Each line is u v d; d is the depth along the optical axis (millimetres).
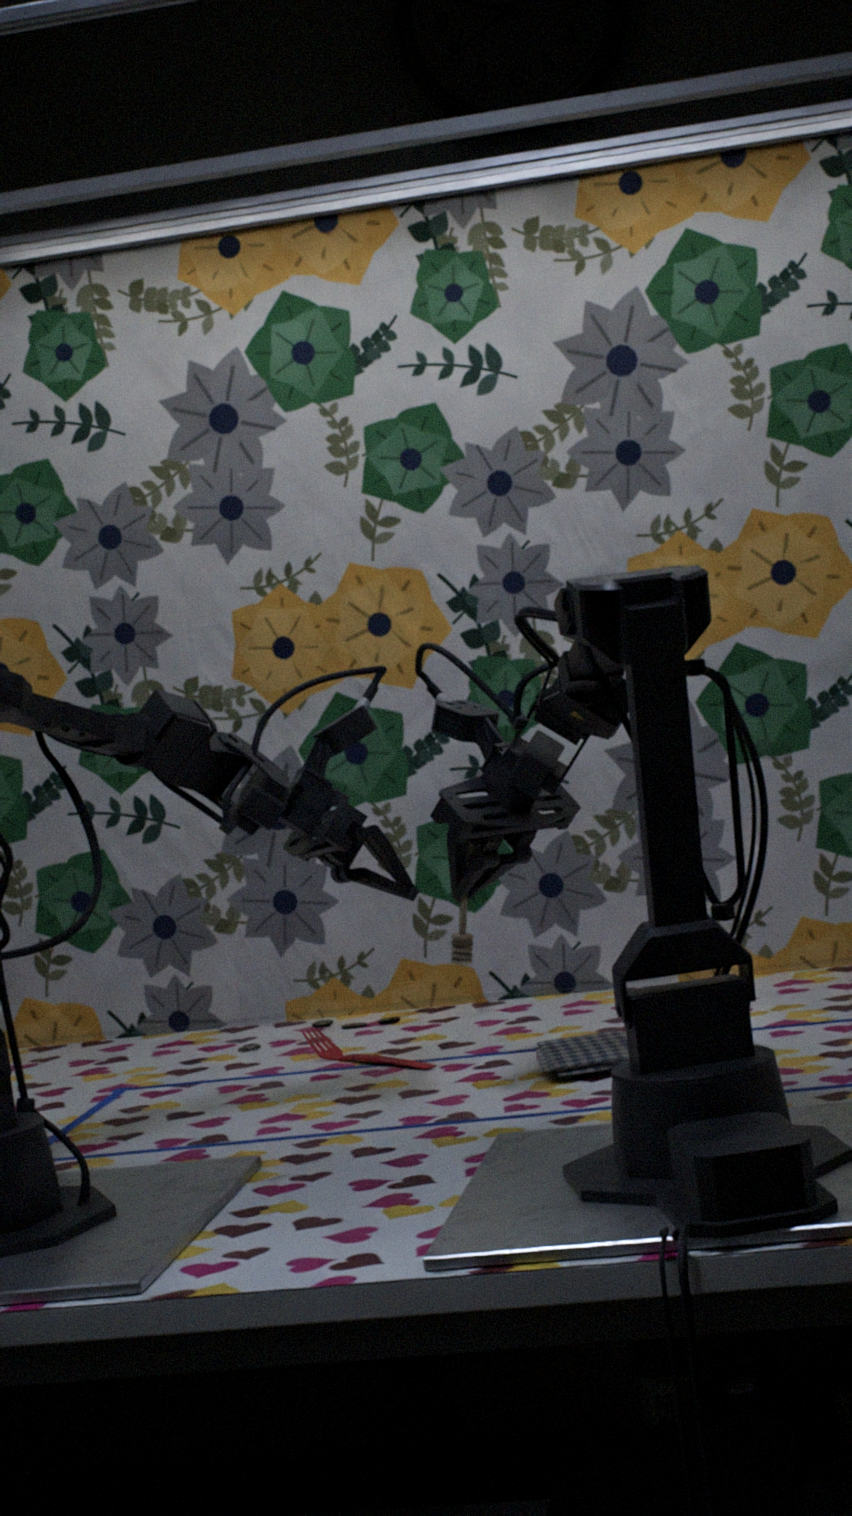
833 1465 3319
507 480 2826
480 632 2848
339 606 2873
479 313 2813
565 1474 2363
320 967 2918
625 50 3380
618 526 2810
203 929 2938
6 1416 2996
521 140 3416
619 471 2804
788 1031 2487
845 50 3332
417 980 2900
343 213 2829
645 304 2781
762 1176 1750
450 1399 3595
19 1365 1852
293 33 3454
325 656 2882
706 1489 1707
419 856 2885
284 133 3470
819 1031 2467
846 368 2750
